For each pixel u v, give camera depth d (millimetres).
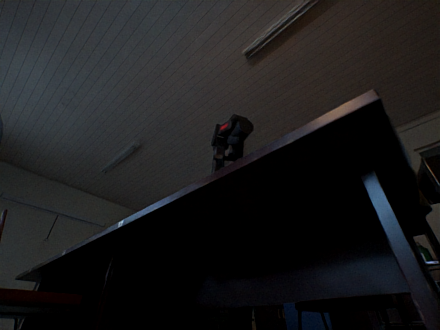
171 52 2659
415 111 3408
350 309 1312
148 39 2539
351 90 3100
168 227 1051
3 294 1008
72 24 2409
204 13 2336
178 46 2604
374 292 755
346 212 927
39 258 4154
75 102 3224
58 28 2440
